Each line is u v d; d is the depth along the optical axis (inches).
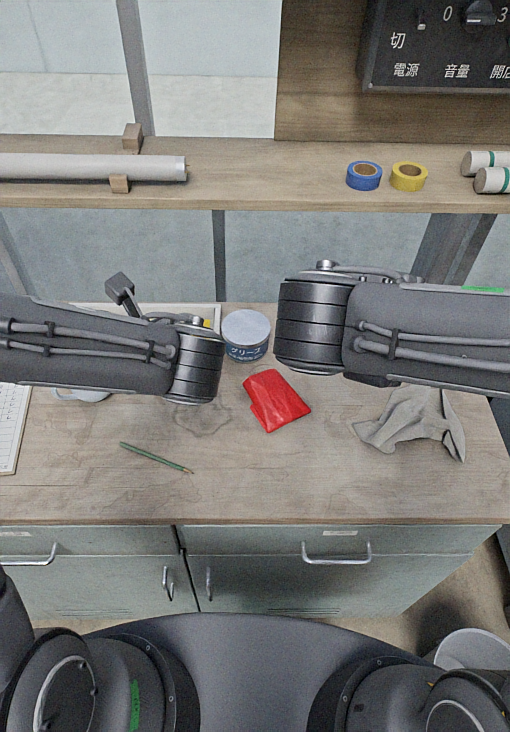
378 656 21.64
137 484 32.12
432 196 26.59
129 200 25.97
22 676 13.36
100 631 22.04
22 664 13.63
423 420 34.87
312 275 13.74
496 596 59.79
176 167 25.46
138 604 49.22
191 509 31.14
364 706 17.86
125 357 15.46
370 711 17.38
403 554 37.22
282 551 36.10
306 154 29.14
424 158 29.15
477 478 32.94
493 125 29.45
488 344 11.08
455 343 11.46
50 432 34.44
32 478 32.23
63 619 54.67
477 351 11.38
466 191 26.98
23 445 33.75
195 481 32.35
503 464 33.65
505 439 57.08
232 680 20.96
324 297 13.49
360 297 13.15
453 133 29.82
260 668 21.26
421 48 23.74
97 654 17.73
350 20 25.09
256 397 35.25
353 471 33.06
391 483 32.57
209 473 32.73
